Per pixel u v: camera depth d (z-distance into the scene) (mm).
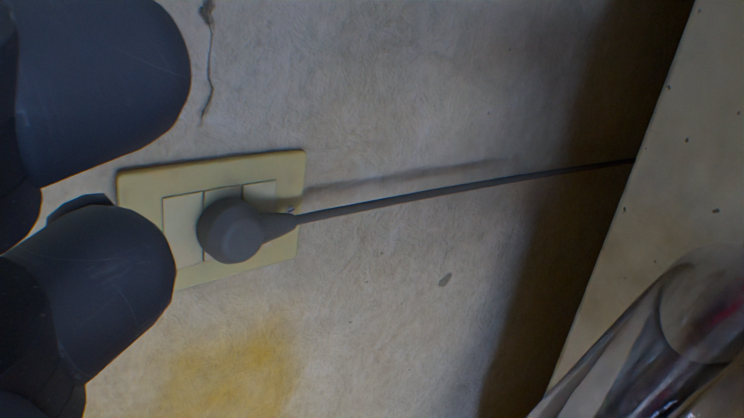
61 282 62
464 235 545
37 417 58
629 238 478
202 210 313
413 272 516
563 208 668
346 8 315
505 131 502
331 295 450
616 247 488
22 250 63
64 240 64
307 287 424
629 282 492
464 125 456
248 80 296
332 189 390
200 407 403
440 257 536
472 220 542
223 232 306
